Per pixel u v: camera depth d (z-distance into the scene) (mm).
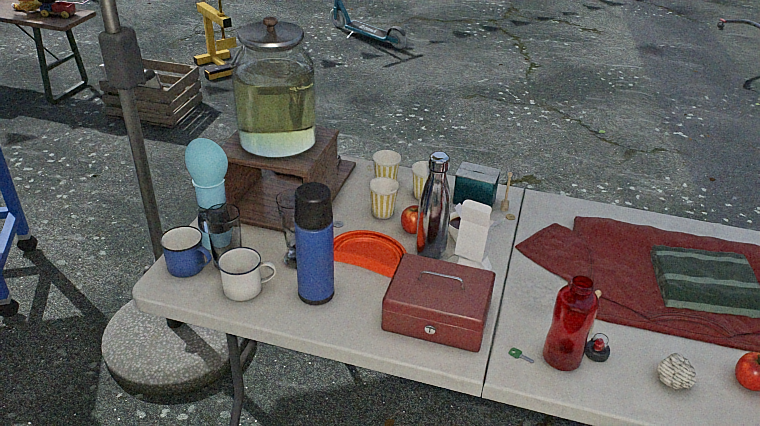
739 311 1348
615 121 3723
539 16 5189
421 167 1687
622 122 3716
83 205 2871
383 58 4366
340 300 1369
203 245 1488
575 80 4179
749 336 1317
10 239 2353
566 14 5253
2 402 2008
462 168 1650
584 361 1254
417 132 3531
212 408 2018
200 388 2078
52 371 2113
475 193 1634
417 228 1452
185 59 4235
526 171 3239
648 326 1329
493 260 1495
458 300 1259
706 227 1631
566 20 5133
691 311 1367
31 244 2580
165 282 1395
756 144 3556
